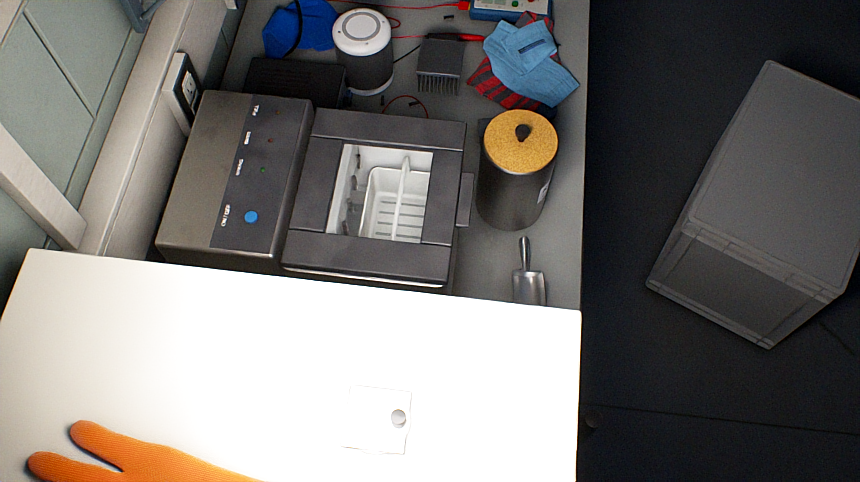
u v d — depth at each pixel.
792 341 2.108
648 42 2.609
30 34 0.808
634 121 2.455
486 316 0.705
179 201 0.912
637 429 1.996
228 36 1.426
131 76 1.045
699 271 1.983
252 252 0.881
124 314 0.706
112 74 0.999
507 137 1.104
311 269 0.897
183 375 0.679
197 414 0.663
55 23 0.853
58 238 0.891
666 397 2.036
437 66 1.338
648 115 2.466
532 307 0.710
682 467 1.951
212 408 0.665
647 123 2.451
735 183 1.854
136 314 0.706
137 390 0.673
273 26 1.424
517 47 1.407
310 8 1.472
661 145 2.412
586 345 2.104
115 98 1.015
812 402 2.028
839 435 1.987
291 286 0.719
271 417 0.662
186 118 1.100
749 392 2.041
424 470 0.641
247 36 1.449
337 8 1.482
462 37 1.435
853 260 1.757
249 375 0.679
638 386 2.050
